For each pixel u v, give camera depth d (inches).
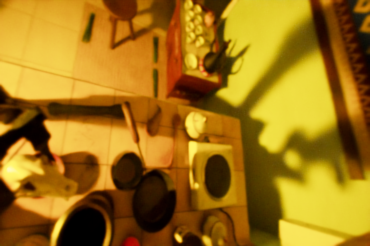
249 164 40.60
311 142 28.05
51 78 19.22
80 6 50.70
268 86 37.40
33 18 43.92
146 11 62.53
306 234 24.38
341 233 22.58
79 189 18.32
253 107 41.07
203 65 44.15
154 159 23.22
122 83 51.88
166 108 25.88
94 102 20.95
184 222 23.43
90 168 19.24
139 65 56.10
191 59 44.28
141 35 58.99
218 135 29.99
